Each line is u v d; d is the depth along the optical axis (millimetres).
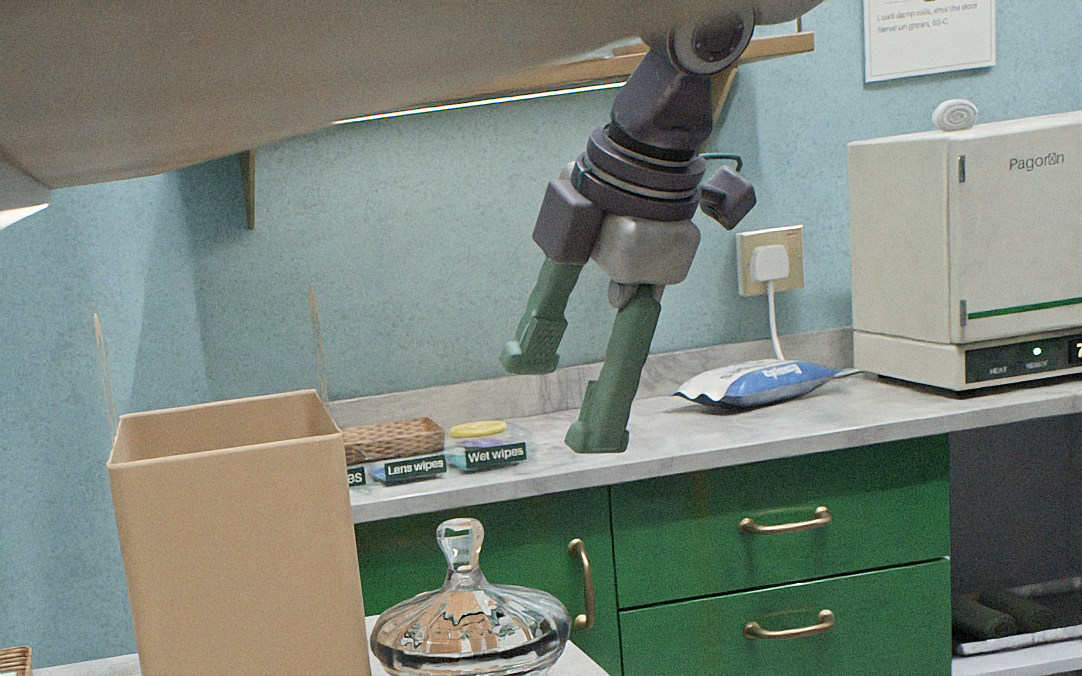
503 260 2326
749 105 2310
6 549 2349
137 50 84
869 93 2327
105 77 101
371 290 2314
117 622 2399
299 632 1111
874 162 2162
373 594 1986
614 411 922
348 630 1112
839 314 2410
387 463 1976
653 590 2031
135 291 2273
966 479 2487
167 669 1113
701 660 2065
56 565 2364
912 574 2069
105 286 2266
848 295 2404
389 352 2341
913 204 2081
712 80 2190
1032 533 2526
